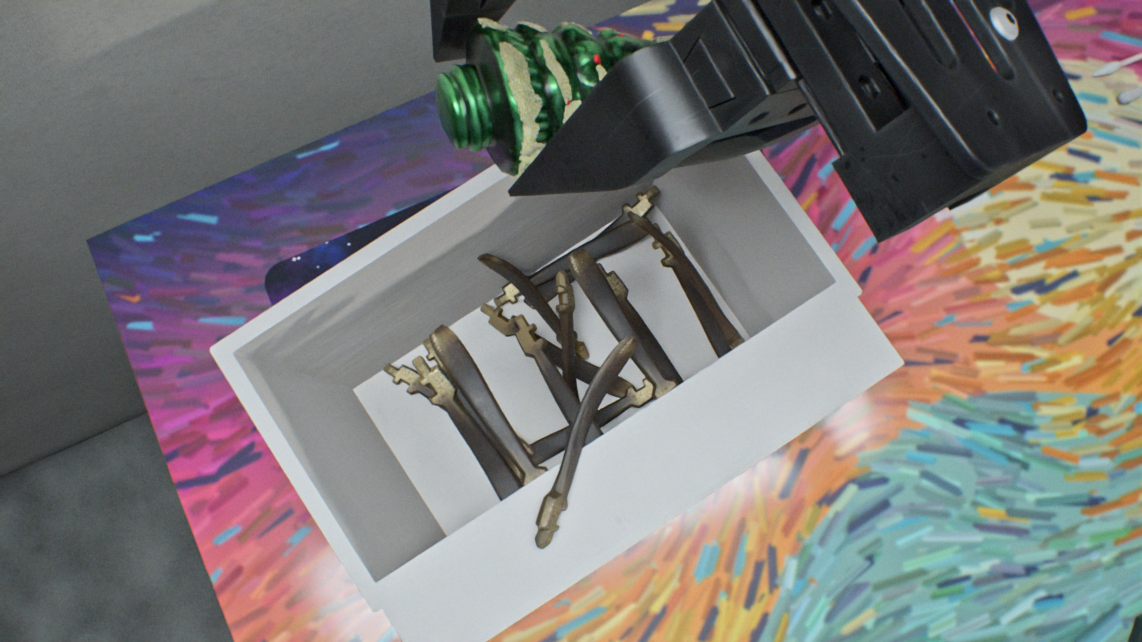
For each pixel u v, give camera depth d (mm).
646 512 360
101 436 1376
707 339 482
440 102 246
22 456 1312
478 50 239
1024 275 488
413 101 510
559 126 241
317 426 408
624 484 362
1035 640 463
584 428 362
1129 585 465
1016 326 484
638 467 363
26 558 1355
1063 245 489
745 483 477
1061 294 486
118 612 1341
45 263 812
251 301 497
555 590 358
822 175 498
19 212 716
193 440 488
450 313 472
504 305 488
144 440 1374
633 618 470
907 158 162
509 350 484
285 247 501
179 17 585
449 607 358
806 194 497
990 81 160
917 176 161
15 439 1228
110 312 972
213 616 1336
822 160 499
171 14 579
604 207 469
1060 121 168
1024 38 174
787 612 468
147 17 571
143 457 1370
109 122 658
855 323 369
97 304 939
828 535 473
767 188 379
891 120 168
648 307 485
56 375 1074
